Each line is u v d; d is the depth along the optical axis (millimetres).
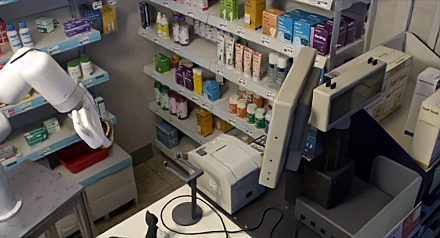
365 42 1685
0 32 1919
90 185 2306
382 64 1051
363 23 1659
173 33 2288
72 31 1985
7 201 1333
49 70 915
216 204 1283
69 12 2207
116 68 2565
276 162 1017
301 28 1596
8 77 933
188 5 2087
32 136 2083
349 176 1149
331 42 1497
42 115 2335
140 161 2990
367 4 1636
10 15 2022
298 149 1085
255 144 1476
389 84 1320
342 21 1587
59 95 949
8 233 1290
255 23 1779
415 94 1252
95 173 2309
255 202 1285
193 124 2585
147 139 2963
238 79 1978
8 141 2162
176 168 2946
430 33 1499
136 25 2539
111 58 2514
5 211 1338
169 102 2631
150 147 3001
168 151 2875
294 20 1618
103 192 2387
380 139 1223
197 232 1207
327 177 1094
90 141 977
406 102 1486
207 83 2247
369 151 1271
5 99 938
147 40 2634
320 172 1109
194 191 1165
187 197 1327
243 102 2079
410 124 1303
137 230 1221
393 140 1193
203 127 2428
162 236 1063
